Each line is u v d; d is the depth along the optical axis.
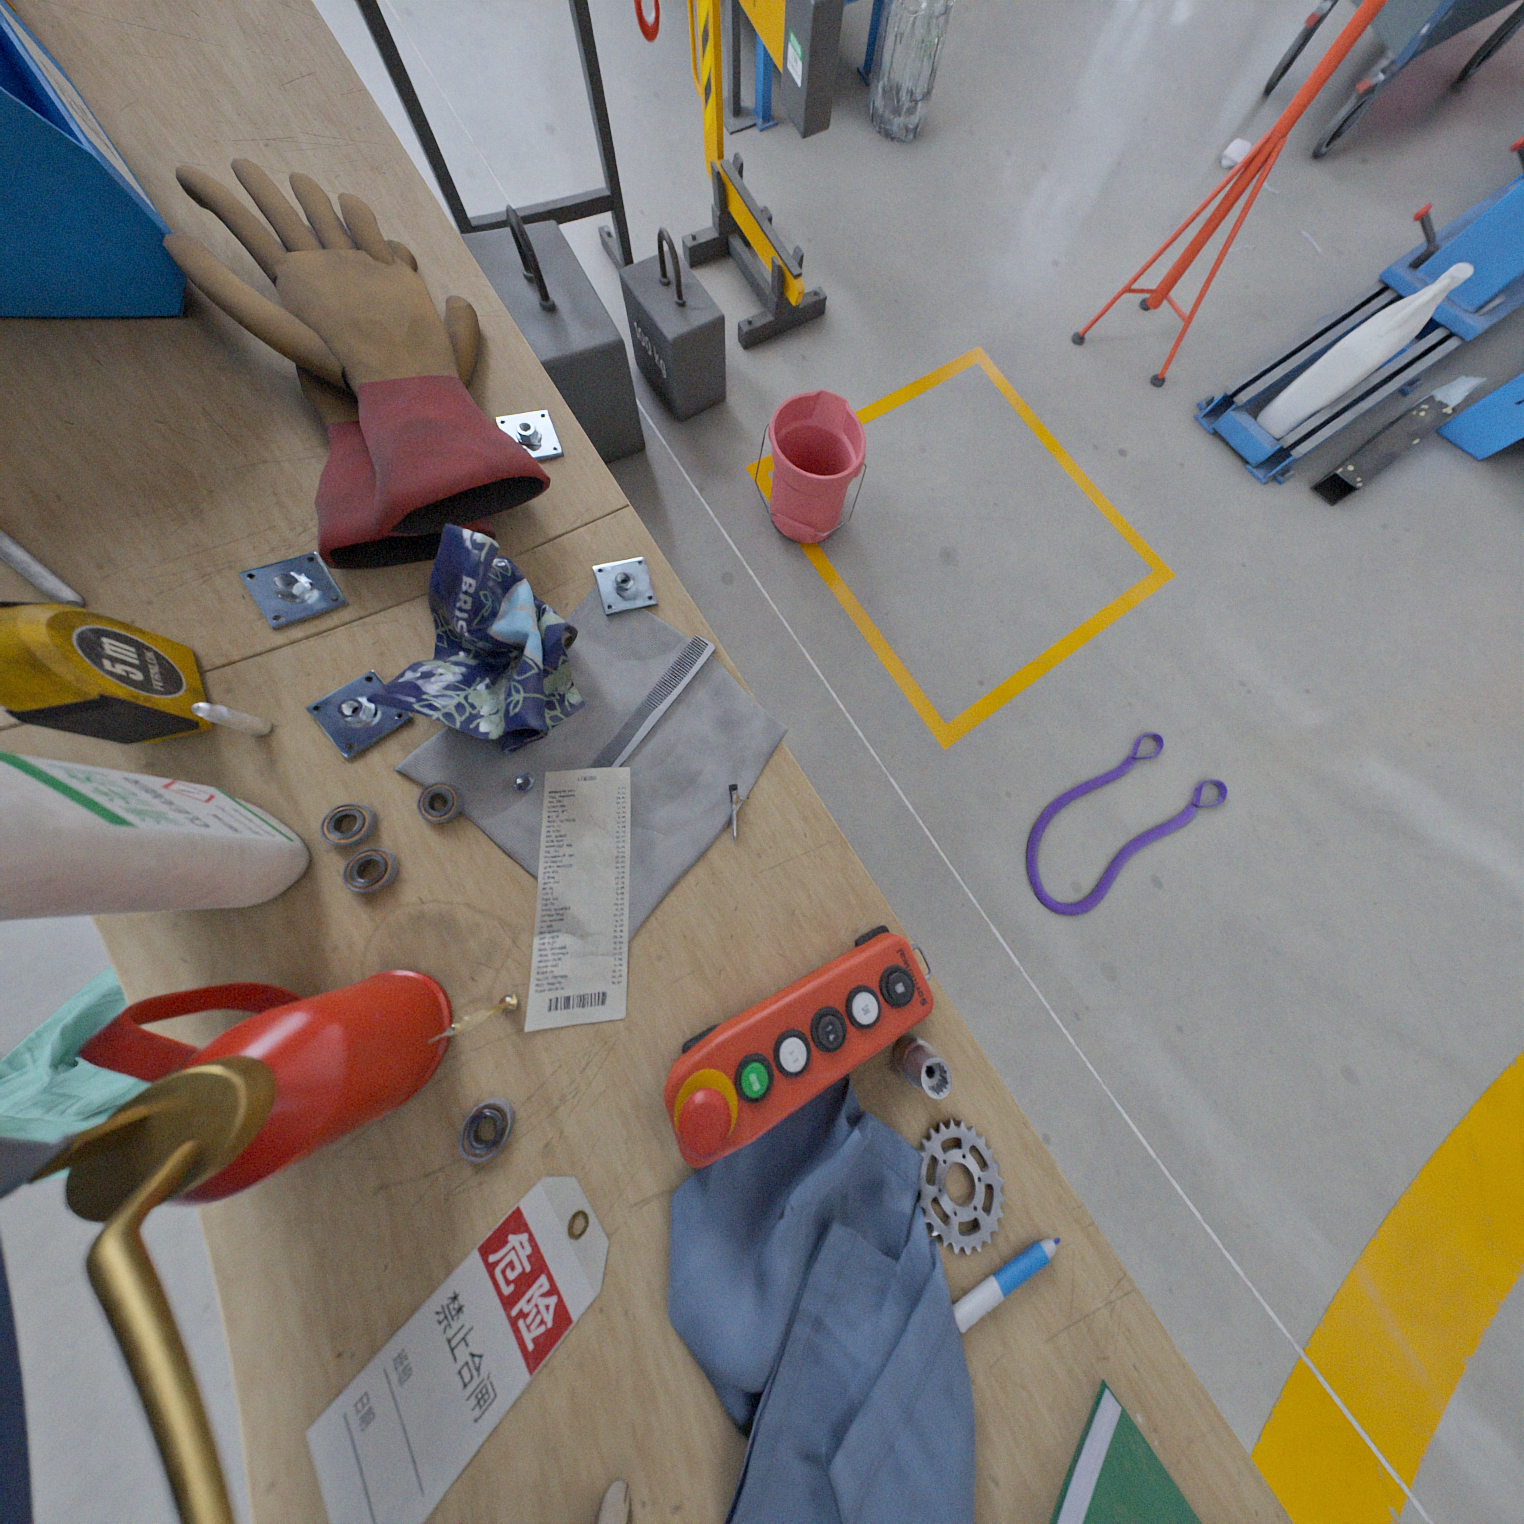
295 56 0.518
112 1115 0.213
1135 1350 0.324
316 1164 0.297
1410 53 2.074
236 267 0.453
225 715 0.329
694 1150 0.267
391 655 0.381
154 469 0.397
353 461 0.396
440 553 0.345
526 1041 0.322
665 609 0.423
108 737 0.326
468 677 0.365
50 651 0.295
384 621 0.388
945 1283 0.292
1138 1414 0.317
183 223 0.456
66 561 0.372
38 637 0.294
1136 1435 0.303
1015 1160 0.341
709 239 1.715
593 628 0.408
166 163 0.467
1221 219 1.641
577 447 0.457
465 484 0.373
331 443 0.402
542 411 0.458
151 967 0.314
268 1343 0.280
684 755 0.388
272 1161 0.232
